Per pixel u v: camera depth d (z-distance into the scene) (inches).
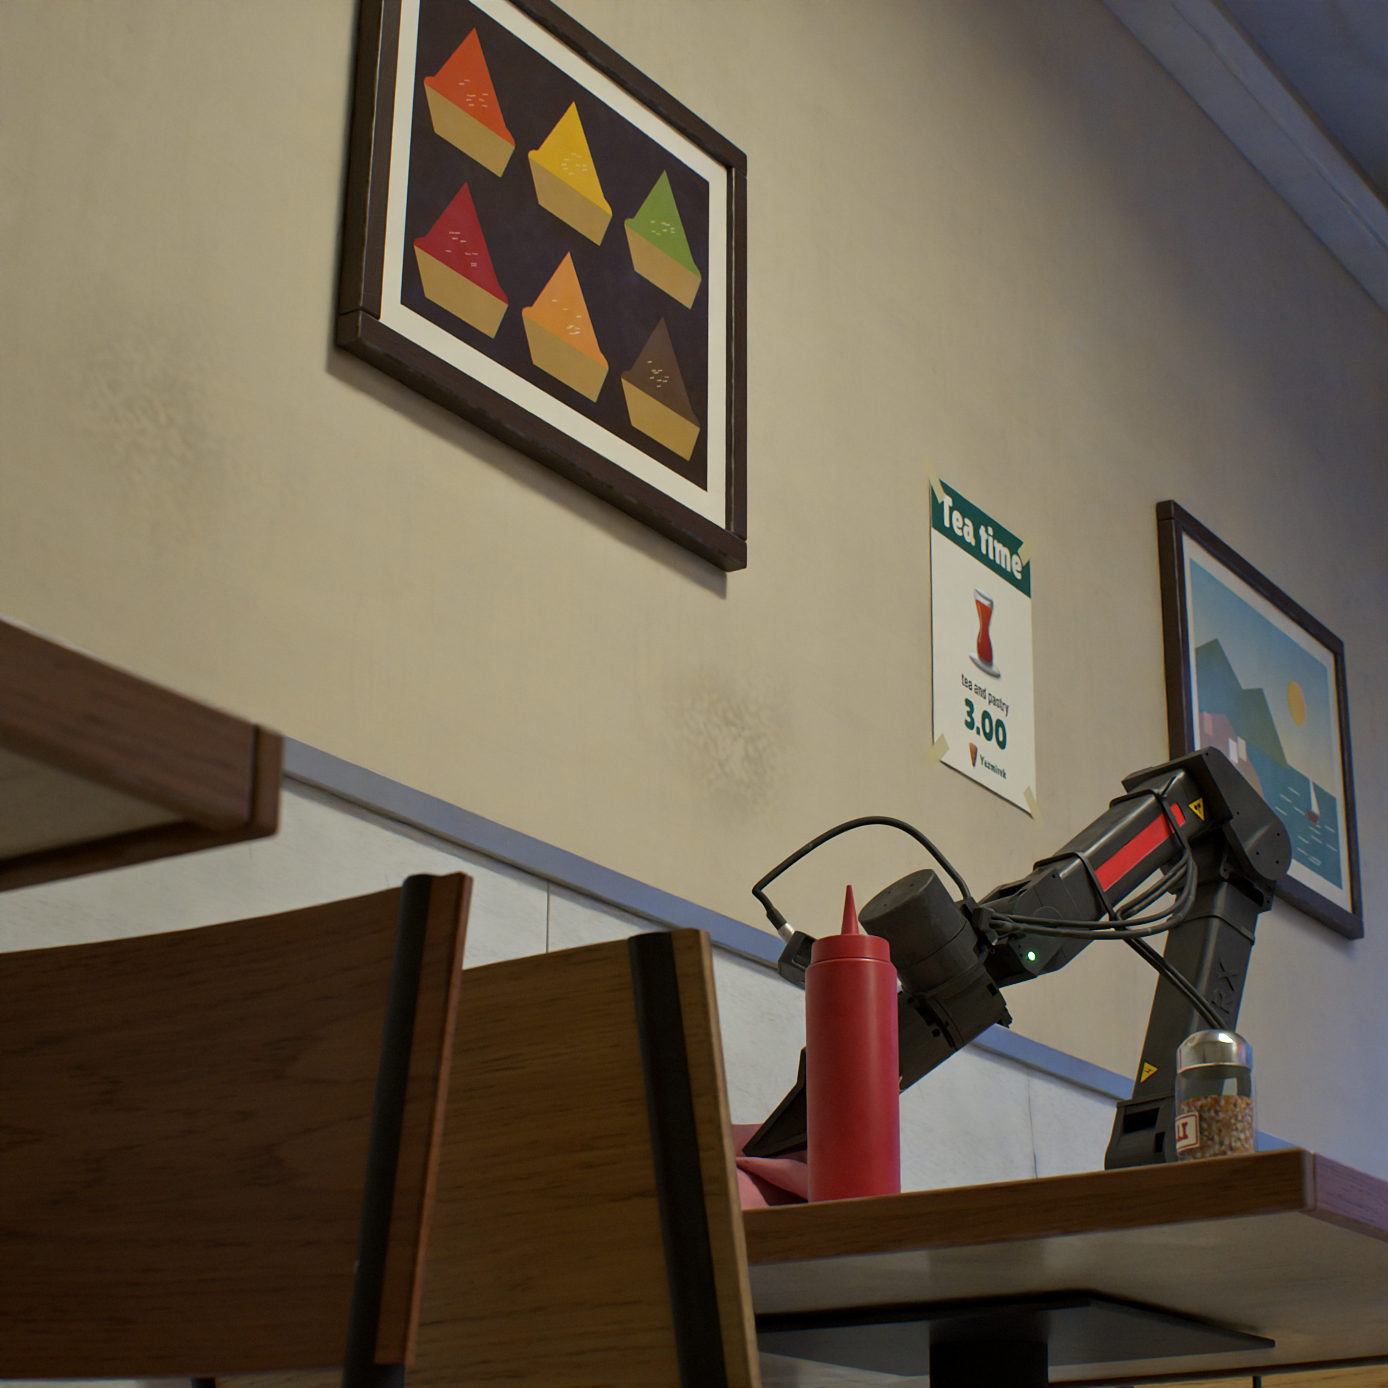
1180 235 136.07
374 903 41.12
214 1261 39.89
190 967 42.98
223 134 74.65
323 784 72.84
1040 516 115.11
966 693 105.95
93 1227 41.52
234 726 27.58
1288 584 139.54
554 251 86.41
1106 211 128.23
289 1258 38.98
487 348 82.34
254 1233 39.64
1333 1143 130.90
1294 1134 126.78
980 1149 100.42
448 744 78.24
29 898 63.55
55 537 66.46
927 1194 53.93
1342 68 155.93
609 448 86.97
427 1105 38.43
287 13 78.05
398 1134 38.53
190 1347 39.39
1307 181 149.44
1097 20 132.44
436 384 79.38
